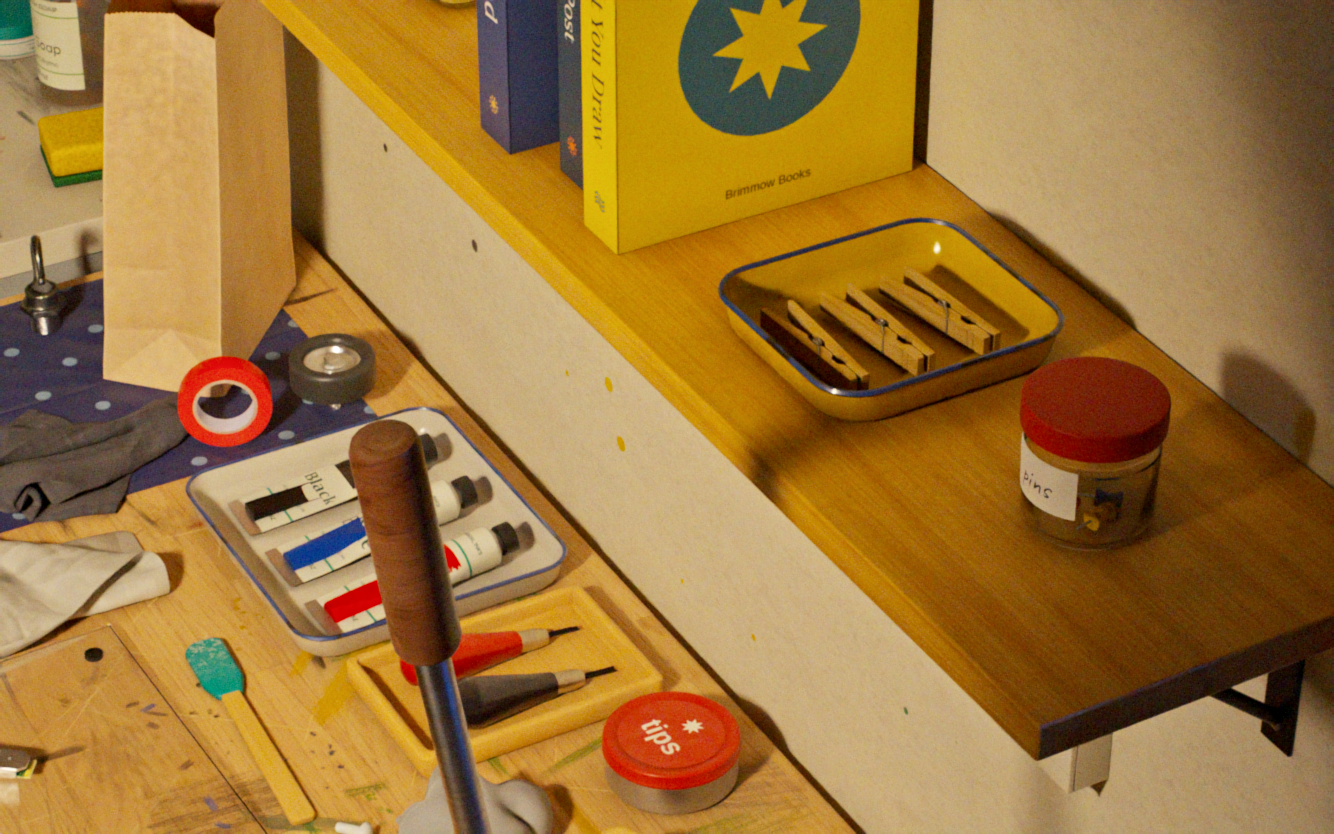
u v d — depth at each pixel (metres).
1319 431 1.491
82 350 2.438
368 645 2.144
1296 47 1.427
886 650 1.926
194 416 2.319
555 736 2.076
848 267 1.629
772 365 1.560
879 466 1.505
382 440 1.320
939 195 1.703
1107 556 1.448
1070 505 1.435
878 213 1.688
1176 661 1.387
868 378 1.542
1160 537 1.459
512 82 1.716
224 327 2.376
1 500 2.248
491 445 2.338
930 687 1.891
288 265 2.496
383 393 2.393
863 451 1.515
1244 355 1.527
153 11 2.389
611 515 2.225
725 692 2.114
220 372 2.302
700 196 1.663
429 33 1.851
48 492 2.265
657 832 2.001
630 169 1.633
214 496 2.280
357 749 2.065
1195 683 1.388
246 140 2.360
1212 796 1.655
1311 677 1.550
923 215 1.687
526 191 1.707
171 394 2.386
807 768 2.064
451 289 2.365
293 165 2.584
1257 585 1.430
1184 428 1.529
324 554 2.212
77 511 2.261
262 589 2.162
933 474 1.500
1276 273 1.487
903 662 1.912
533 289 2.235
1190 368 1.569
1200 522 1.469
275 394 2.390
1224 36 1.471
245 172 2.369
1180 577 1.435
